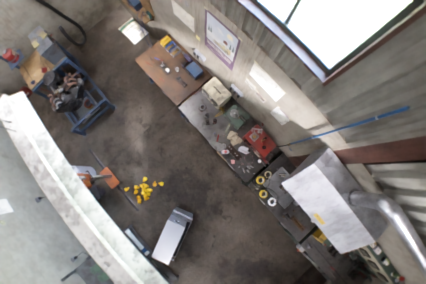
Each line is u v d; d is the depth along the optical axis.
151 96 4.231
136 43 4.349
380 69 0.984
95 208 1.065
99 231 1.019
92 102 3.698
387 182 1.570
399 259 2.095
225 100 3.044
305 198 2.136
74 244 2.961
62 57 3.256
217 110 3.275
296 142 2.464
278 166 3.188
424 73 0.778
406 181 1.310
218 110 3.275
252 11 1.511
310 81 1.585
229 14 1.800
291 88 1.857
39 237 2.452
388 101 1.080
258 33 1.651
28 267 1.974
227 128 3.244
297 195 2.174
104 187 4.069
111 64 4.309
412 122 1.017
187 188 4.058
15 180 2.753
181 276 3.895
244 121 3.054
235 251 3.936
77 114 3.968
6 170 2.701
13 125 1.034
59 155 1.100
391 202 1.439
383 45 0.884
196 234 3.974
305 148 2.477
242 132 3.240
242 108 3.275
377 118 1.165
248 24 1.710
